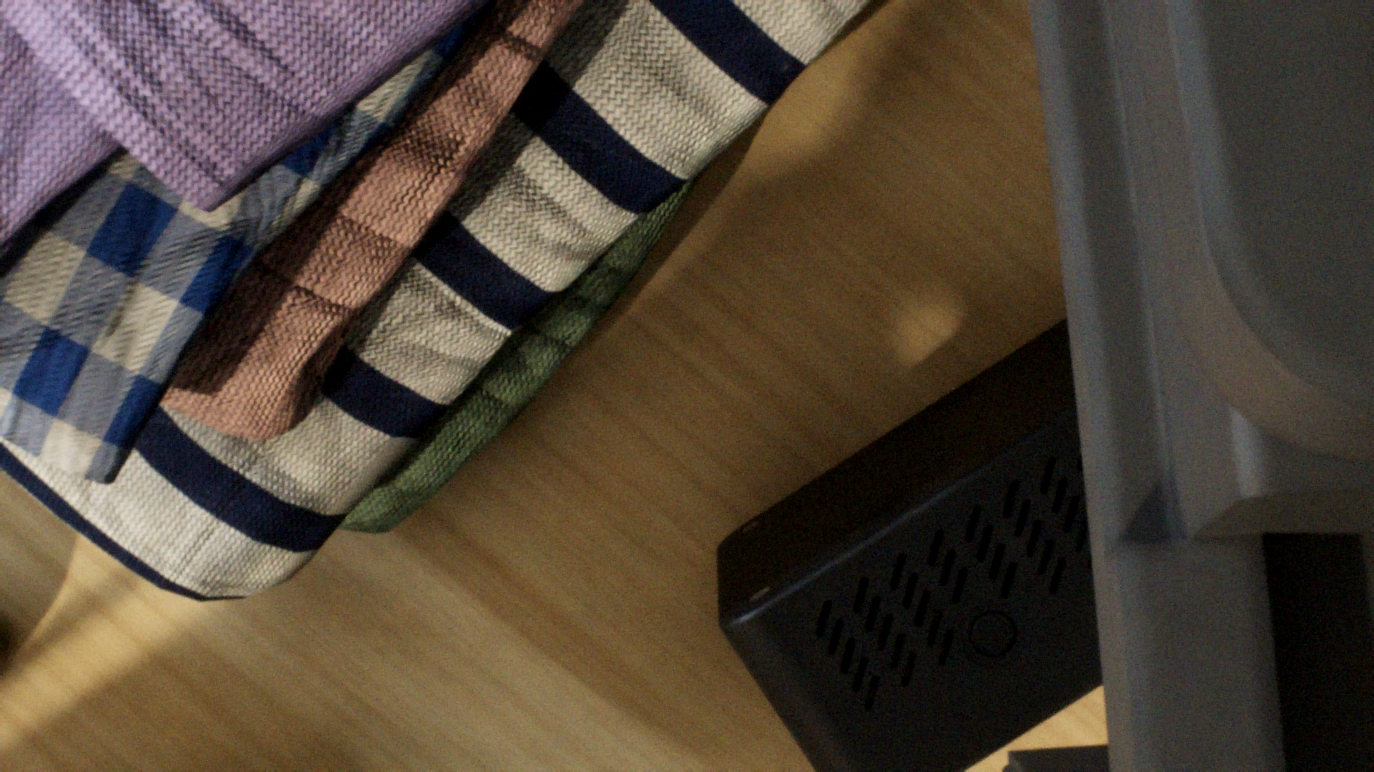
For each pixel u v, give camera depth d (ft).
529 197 0.828
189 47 0.617
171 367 0.721
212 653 1.013
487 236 0.829
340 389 0.834
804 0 0.824
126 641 1.013
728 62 0.826
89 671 1.016
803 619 0.769
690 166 0.839
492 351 0.841
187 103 0.622
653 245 0.920
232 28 0.619
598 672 1.011
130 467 0.839
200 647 1.012
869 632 0.770
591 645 1.009
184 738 1.020
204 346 0.778
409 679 1.013
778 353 0.985
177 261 0.713
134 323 0.714
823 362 0.985
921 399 0.987
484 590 1.005
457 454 0.919
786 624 0.770
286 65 0.629
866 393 0.987
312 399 0.821
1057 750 0.331
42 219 0.704
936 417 0.934
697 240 0.977
